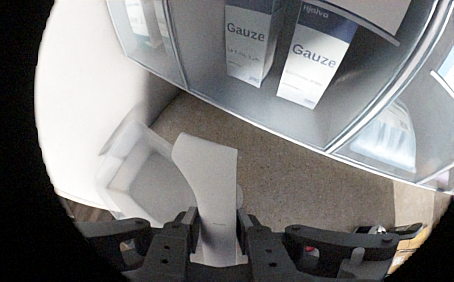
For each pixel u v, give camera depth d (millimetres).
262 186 330
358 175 350
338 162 377
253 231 59
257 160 371
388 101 86
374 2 53
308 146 169
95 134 209
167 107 437
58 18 63
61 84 109
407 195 280
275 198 313
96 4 130
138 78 305
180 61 165
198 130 405
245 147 390
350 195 313
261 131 424
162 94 410
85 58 152
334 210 290
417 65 58
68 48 108
